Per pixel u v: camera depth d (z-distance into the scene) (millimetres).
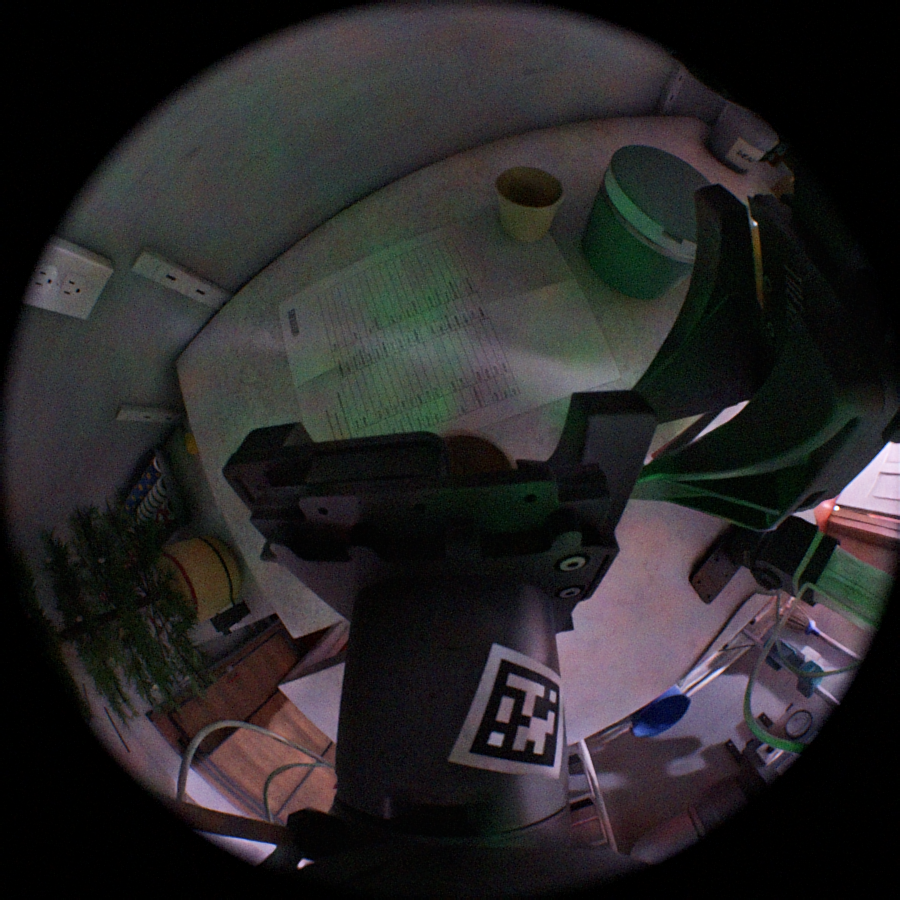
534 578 67
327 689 393
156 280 193
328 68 103
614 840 375
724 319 72
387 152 237
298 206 251
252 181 184
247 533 303
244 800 433
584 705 349
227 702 723
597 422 66
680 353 92
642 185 140
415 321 275
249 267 289
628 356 255
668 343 98
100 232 98
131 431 355
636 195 142
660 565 336
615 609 344
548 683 53
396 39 93
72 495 300
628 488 82
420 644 54
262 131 137
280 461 66
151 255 164
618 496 84
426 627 57
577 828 543
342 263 284
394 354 278
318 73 104
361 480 61
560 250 259
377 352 280
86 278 110
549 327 262
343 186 258
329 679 392
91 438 275
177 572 305
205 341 307
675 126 223
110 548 247
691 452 81
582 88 188
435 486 55
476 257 268
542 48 122
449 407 274
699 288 74
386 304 278
